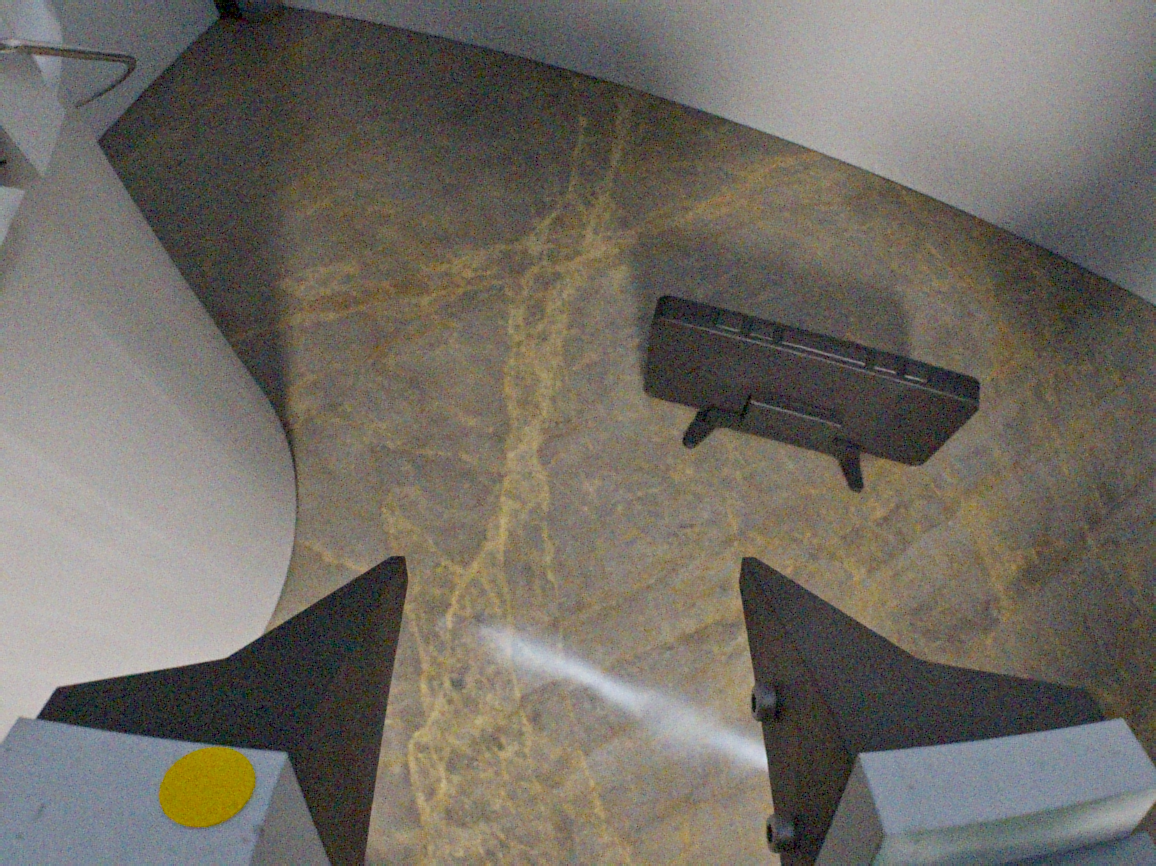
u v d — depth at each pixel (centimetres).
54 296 18.4
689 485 40.7
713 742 35.4
